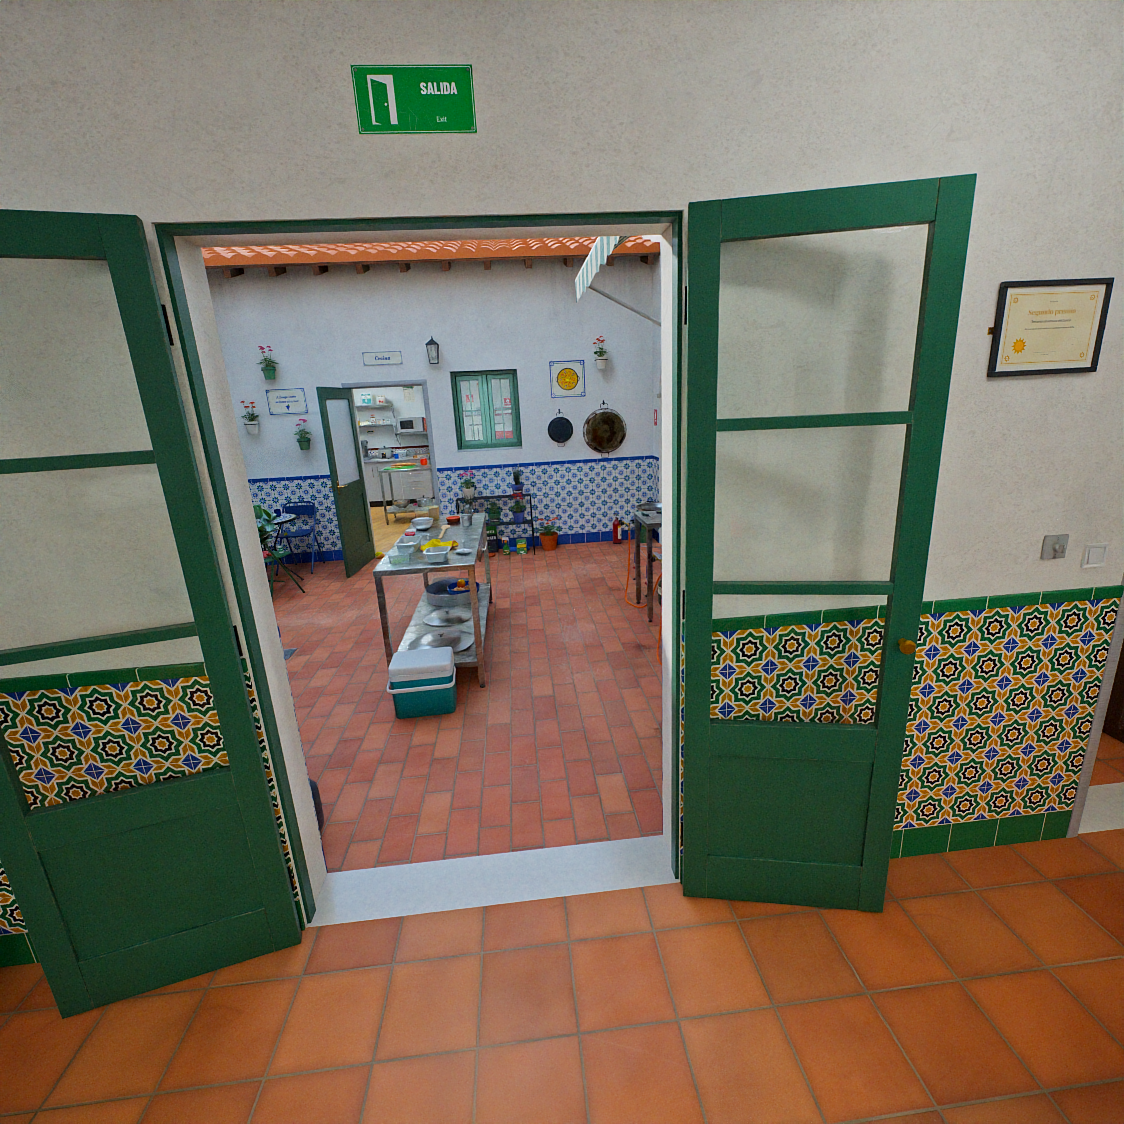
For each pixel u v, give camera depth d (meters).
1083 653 2.082
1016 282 1.694
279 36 1.382
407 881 2.261
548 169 1.513
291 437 6.752
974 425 1.818
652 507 5.539
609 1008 1.753
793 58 1.500
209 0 1.351
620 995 1.789
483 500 7.162
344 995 1.832
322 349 6.532
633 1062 1.607
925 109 1.563
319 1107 1.540
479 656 3.708
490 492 7.144
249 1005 1.816
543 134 1.490
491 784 2.811
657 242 6.228
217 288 6.267
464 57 1.429
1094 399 1.835
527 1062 1.620
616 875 2.239
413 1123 1.495
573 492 7.246
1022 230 1.673
